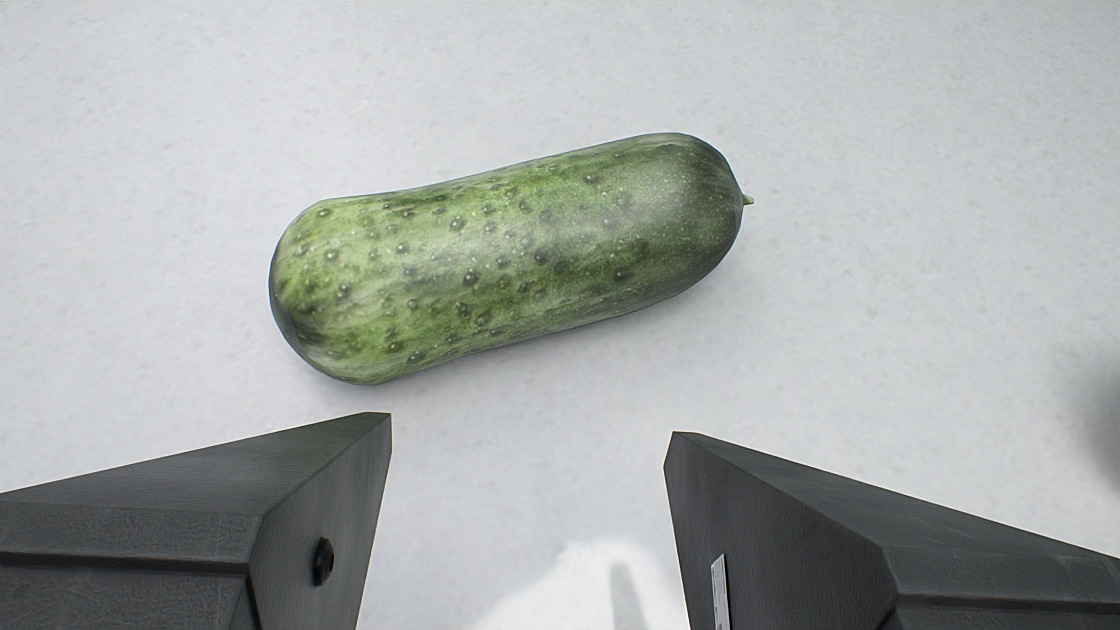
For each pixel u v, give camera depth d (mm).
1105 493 239
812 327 262
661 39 319
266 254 269
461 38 317
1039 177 293
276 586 78
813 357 257
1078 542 232
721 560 124
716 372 253
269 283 222
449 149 291
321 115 297
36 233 270
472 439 241
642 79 309
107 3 320
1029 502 237
